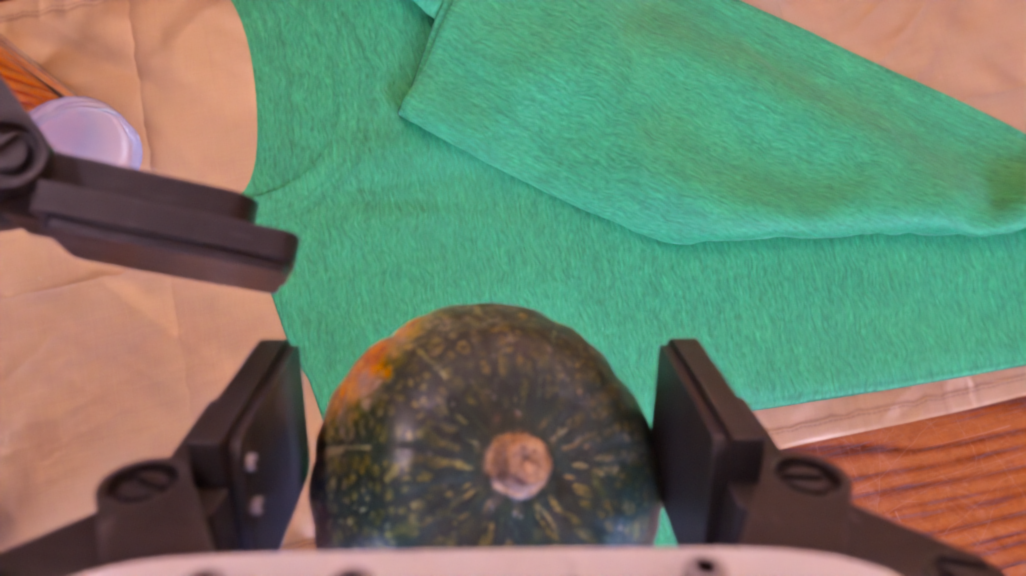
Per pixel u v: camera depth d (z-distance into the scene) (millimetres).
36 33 399
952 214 385
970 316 397
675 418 131
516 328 141
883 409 389
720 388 121
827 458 384
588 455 132
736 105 396
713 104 395
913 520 382
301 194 389
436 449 126
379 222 389
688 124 392
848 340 392
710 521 113
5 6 400
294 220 387
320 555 75
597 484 130
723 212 377
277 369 128
